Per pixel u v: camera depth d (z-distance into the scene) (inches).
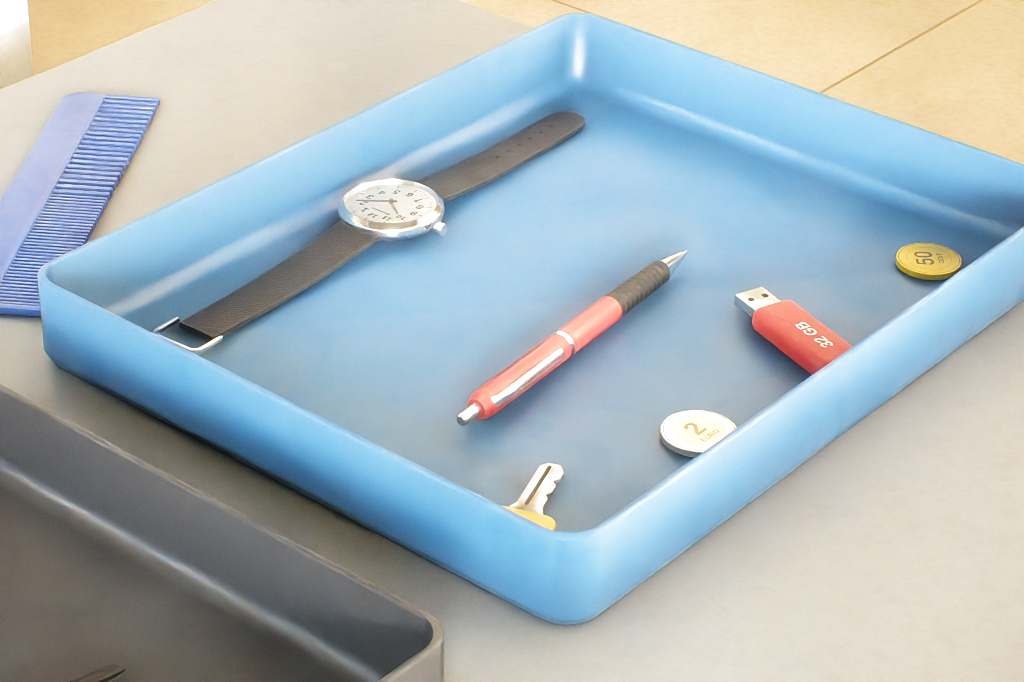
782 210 38.34
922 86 69.93
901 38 72.64
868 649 29.41
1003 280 35.31
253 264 36.61
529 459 32.44
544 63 41.25
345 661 28.69
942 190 38.08
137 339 32.63
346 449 30.69
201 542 29.74
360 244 36.65
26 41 46.95
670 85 40.78
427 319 35.38
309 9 44.65
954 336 34.68
